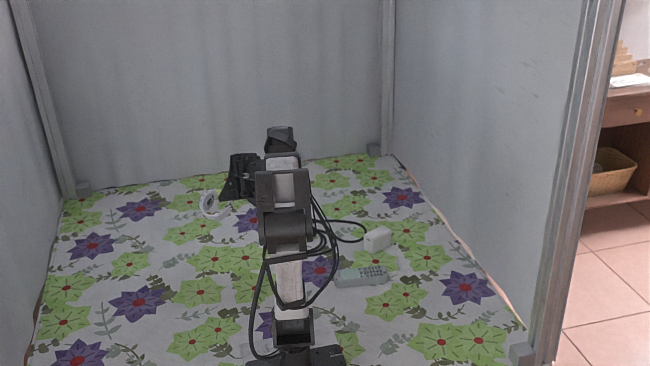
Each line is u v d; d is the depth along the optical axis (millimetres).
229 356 1352
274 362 1299
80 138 1915
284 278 1133
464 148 1591
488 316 1435
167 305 1504
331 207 1869
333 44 1970
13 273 1357
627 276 2839
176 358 1352
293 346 1244
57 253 1707
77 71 1825
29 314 1433
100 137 1938
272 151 1343
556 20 1133
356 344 1371
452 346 1357
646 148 2975
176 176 2048
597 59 999
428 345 1361
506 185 1410
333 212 1844
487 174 1485
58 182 1950
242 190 1399
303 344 1244
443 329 1403
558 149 1101
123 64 1843
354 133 2136
